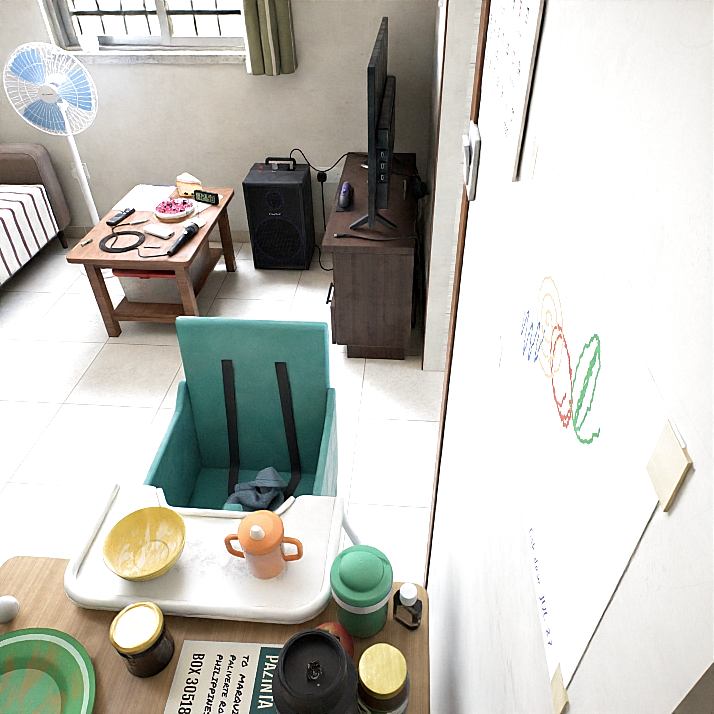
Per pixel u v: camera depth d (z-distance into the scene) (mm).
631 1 245
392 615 867
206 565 902
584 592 272
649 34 225
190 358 1172
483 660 563
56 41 2833
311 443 1259
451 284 2176
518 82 470
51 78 2542
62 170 3207
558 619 312
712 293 171
